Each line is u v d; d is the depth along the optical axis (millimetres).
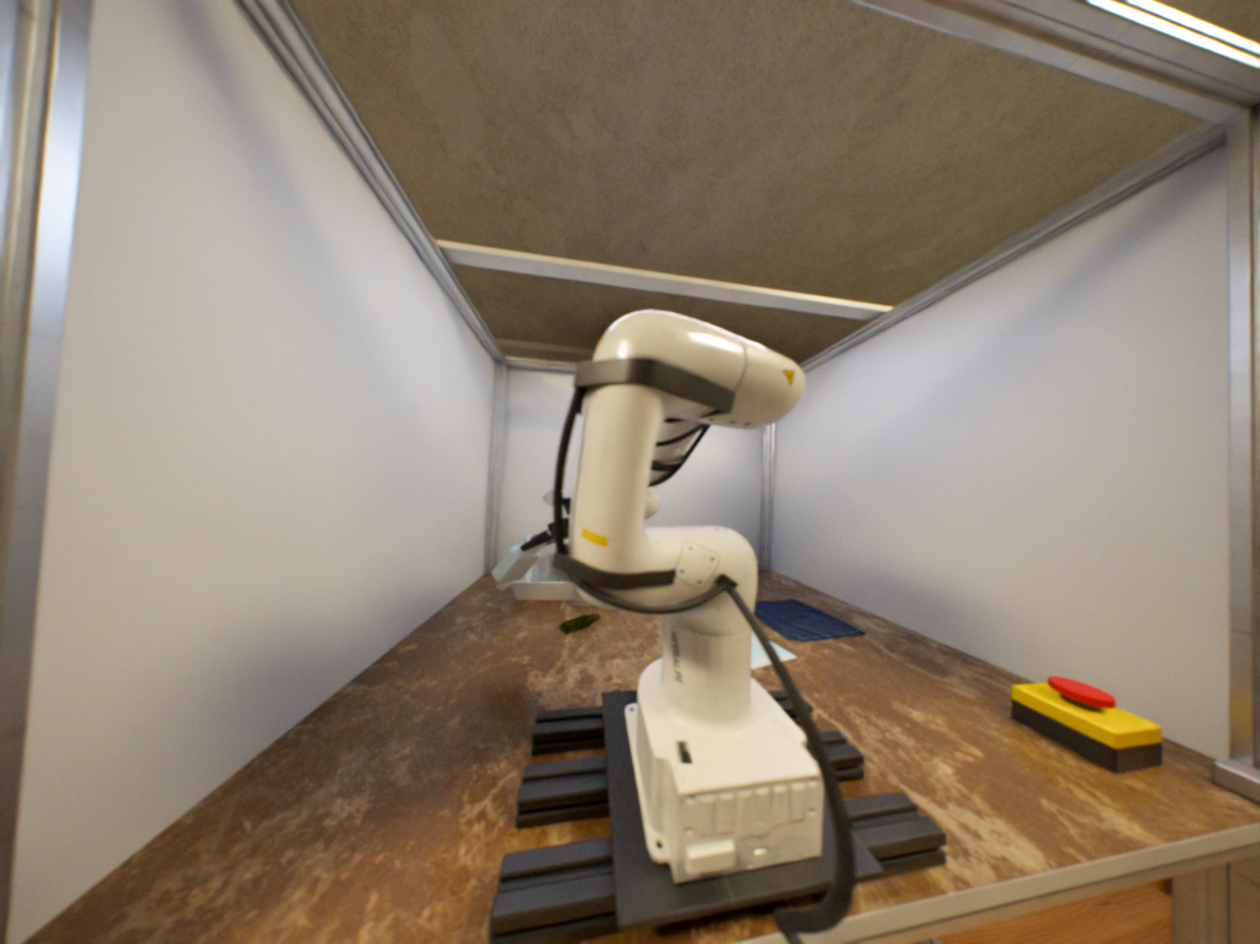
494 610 598
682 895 162
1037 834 219
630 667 415
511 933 158
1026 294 431
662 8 466
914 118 592
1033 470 416
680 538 212
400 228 422
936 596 522
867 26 478
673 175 710
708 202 773
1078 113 578
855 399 702
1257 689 262
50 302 139
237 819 215
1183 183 319
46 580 157
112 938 158
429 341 510
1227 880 261
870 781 257
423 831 211
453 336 596
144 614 193
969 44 494
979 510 471
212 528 226
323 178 302
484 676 387
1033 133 611
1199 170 311
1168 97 266
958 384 506
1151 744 279
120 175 175
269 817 217
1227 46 244
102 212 169
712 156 668
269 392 261
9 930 151
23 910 155
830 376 779
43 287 138
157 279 191
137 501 187
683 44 503
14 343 133
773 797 177
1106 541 355
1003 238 855
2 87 126
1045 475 405
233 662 244
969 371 492
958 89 548
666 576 181
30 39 135
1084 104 564
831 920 118
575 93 568
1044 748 296
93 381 169
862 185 721
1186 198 317
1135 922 620
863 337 678
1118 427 351
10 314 133
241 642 249
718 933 165
